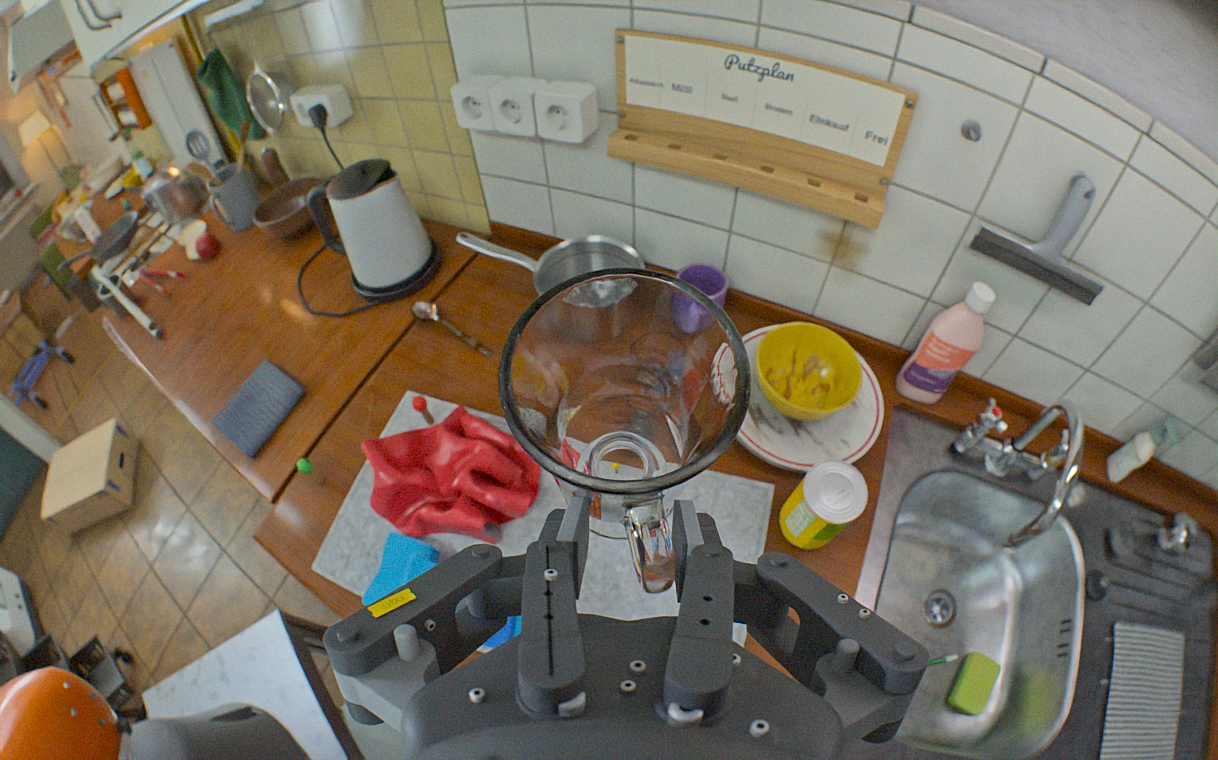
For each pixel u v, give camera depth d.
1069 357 0.518
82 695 0.191
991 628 0.585
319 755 0.454
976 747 0.445
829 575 0.524
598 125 0.634
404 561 0.521
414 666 0.089
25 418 1.348
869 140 0.473
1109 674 0.374
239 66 0.820
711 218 0.679
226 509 1.503
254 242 0.989
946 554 0.677
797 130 0.509
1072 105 0.313
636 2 0.473
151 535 1.401
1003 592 0.618
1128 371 0.464
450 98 0.700
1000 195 0.437
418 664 0.090
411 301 0.823
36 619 0.994
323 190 0.716
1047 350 0.535
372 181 0.686
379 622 0.093
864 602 0.511
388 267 0.780
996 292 0.527
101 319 2.268
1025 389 0.602
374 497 0.552
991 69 0.344
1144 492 0.514
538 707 0.072
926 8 0.336
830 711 0.070
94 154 2.130
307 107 0.778
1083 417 0.566
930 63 0.378
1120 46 0.238
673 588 0.526
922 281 0.581
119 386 1.891
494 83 0.617
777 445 0.611
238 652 0.530
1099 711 0.346
